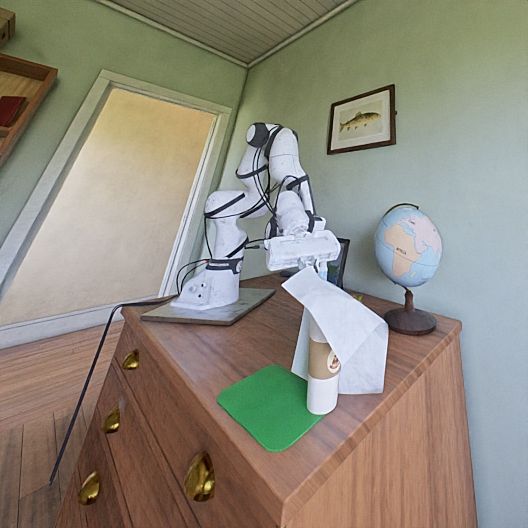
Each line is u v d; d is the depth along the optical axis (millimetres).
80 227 2474
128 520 497
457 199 963
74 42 1815
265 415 426
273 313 832
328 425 411
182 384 508
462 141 1029
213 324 743
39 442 1233
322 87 1812
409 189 1103
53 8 1771
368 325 463
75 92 1762
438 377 650
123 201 2757
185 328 721
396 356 605
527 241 788
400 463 481
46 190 1556
